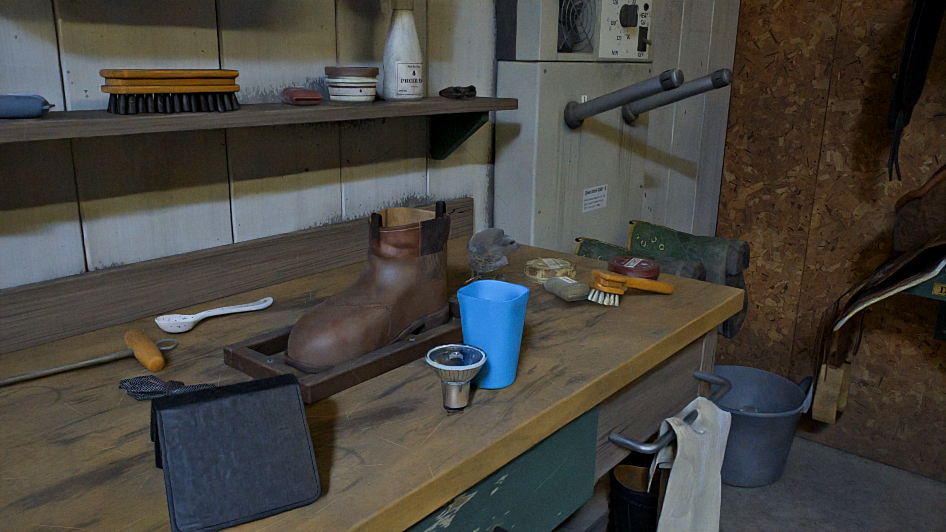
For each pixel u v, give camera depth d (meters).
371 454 0.625
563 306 1.010
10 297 0.812
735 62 2.314
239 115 0.861
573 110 1.436
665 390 1.017
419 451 0.631
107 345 0.848
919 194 1.558
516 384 0.764
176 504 0.511
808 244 2.283
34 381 0.752
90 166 0.873
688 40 2.040
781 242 2.334
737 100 2.334
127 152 0.904
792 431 2.096
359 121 1.180
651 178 2.022
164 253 0.965
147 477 0.585
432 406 0.713
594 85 1.507
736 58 2.310
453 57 1.322
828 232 2.239
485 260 1.100
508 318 0.719
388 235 0.831
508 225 1.467
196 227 0.994
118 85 0.785
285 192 1.095
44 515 0.535
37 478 0.581
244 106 0.957
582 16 1.483
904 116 1.798
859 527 1.966
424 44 1.260
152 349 0.785
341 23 1.117
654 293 1.074
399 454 0.625
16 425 0.663
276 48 1.038
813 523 1.979
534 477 0.740
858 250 2.195
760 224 2.365
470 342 0.739
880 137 2.099
